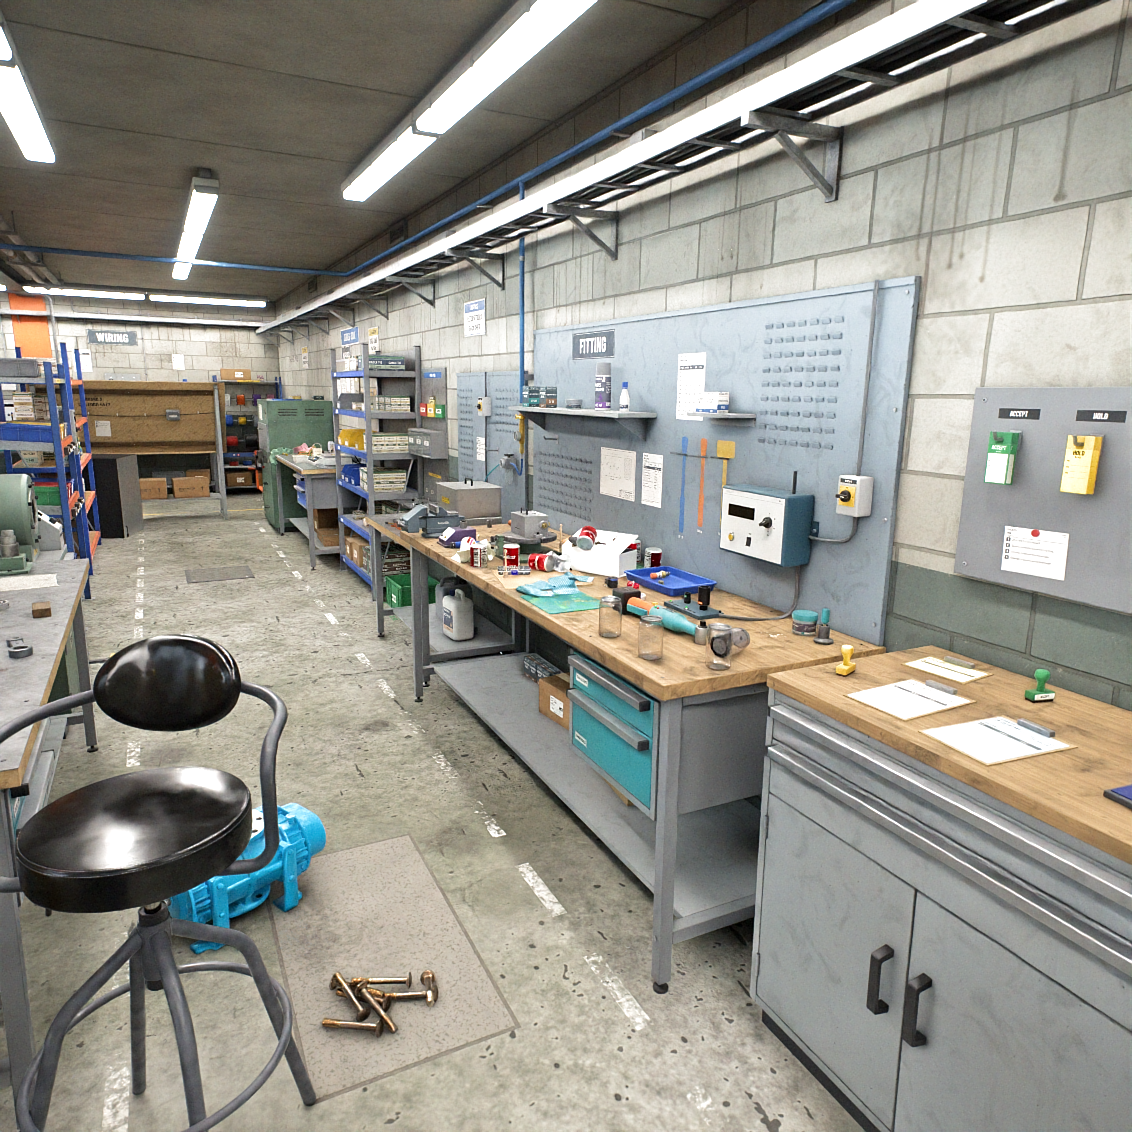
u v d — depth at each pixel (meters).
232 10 2.774
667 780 2.095
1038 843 1.346
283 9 2.756
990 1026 1.483
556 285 3.967
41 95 3.650
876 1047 1.736
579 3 2.375
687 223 2.989
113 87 3.521
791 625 2.520
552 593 2.853
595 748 2.426
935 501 2.134
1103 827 1.281
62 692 3.732
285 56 3.141
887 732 1.626
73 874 1.336
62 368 5.843
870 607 2.333
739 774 2.260
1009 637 1.981
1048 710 1.744
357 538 7.108
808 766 1.823
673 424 3.136
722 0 2.647
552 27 2.531
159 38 3.013
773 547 2.515
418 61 3.159
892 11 2.143
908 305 2.138
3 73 3.028
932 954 1.582
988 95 1.926
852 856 1.747
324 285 8.920
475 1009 2.166
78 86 3.524
